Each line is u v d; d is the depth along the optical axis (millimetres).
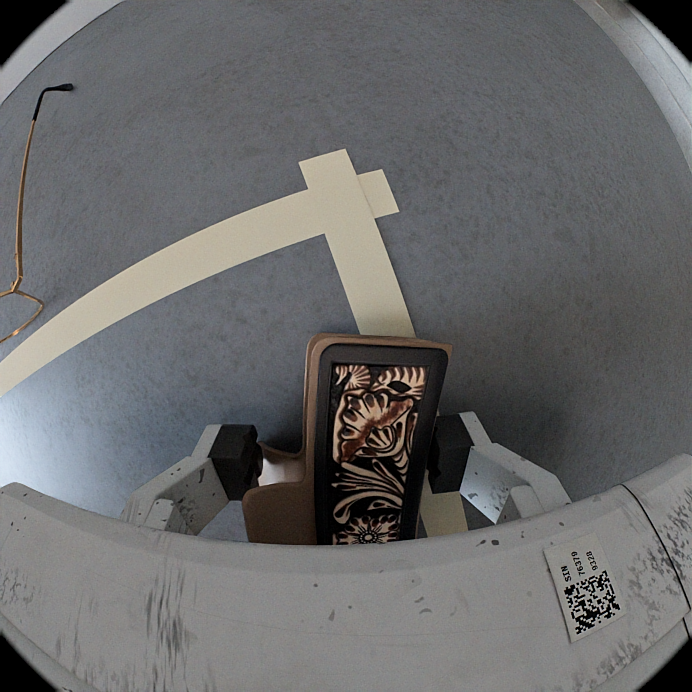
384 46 92
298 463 97
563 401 110
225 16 85
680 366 114
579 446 113
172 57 87
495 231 102
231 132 95
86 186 93
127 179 94
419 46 93
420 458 77
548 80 95
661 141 99
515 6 87
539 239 103
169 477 68
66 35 65
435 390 76
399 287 103
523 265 104
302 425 106
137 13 77
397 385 75
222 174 96
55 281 96
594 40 90
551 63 94
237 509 108
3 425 100
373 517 78
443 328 105
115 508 107
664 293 108
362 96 95
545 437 111
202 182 96
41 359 99
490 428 109
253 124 95
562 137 99
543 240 103
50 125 85
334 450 75
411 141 98
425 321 104
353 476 76
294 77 93
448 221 101
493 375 107
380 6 88
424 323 104
